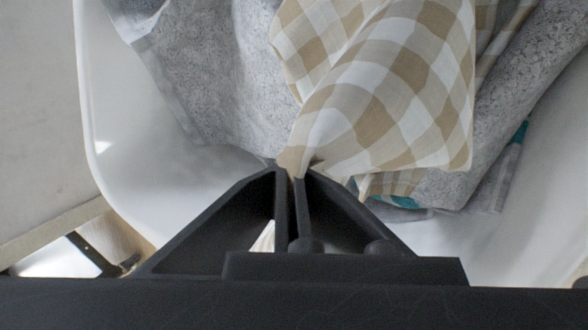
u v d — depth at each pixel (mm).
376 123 106
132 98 259
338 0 163
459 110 132
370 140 108
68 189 1052
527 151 205
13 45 883
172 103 280
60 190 1031
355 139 105
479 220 232
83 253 1627
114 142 264
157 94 273
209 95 293
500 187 210
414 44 118
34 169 962
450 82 125
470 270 215
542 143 191
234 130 301
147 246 1756
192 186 291
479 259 210
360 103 102
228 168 315
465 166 151
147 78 261
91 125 247
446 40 124
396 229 291
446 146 130
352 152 108
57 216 1029
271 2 184
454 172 213
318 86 118
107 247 1896
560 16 155
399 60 114
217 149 327
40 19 929
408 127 115
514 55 169
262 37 197
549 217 167
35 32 922
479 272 206
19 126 917
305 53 175
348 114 99
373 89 106
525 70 167
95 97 241
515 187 202
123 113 259
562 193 164
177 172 295
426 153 126
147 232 263
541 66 164
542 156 186
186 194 284
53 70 973
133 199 272
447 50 124
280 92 213
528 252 174
